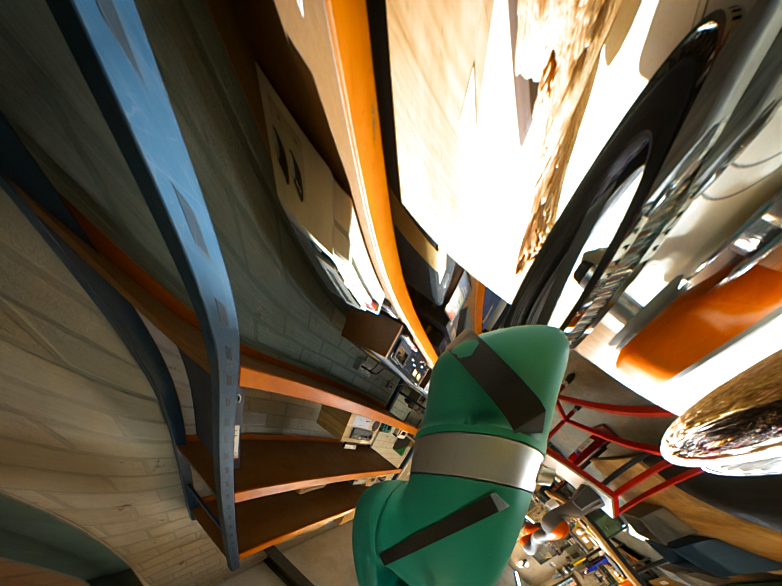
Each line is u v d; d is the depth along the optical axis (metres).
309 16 0.250
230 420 0.374
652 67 0.116
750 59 0.090
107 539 0.599
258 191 0.425
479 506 0.078
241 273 0.445
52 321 0.371
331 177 0.306
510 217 0.156
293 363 0.711
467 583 0.095
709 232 0.124
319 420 0.860
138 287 0.356
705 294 0.125
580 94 0.117
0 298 0.355
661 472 1.231
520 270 0.141
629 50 0.118
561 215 0.115
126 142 0.195
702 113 0.093
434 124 0.166
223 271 0.228
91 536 0.500
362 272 0.350
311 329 0.638
